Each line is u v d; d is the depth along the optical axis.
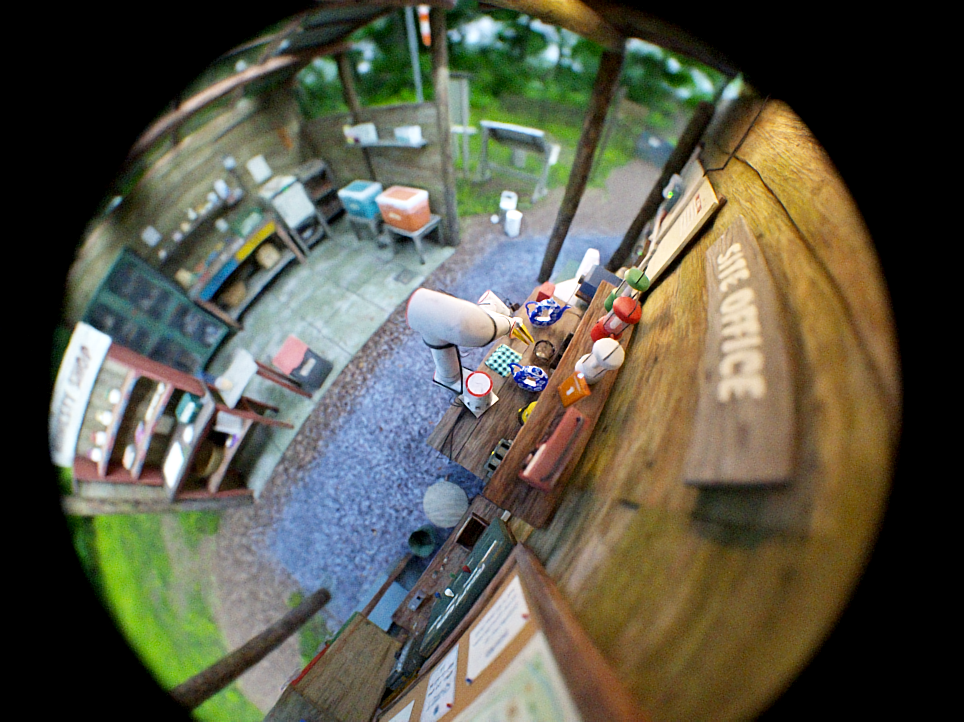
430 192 1.946
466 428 1.070
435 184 1.822
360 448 1.833
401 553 1.581
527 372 0.952
